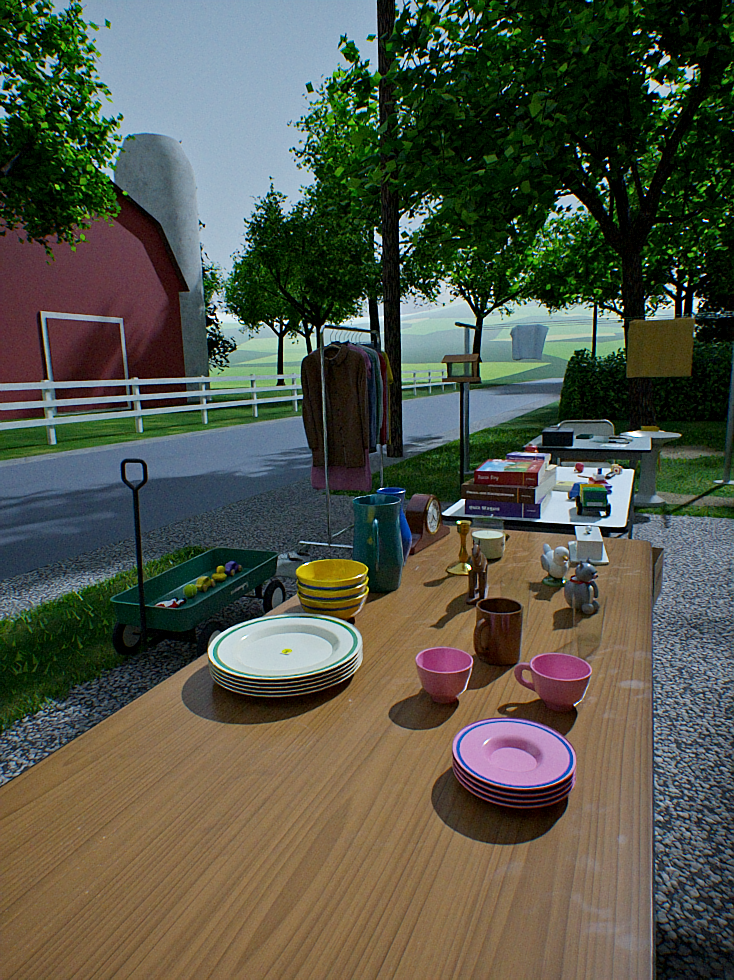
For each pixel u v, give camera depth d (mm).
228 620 3281
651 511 5348
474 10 8423
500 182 6836
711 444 9662
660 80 9288
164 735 914
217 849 692
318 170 9237
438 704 978
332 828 719
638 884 629
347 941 576
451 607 1373
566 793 738
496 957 556
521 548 1803
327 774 815
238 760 850
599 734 886
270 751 868
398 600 1424
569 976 537
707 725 2212
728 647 2808
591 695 991
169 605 2848
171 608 2611
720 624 3054
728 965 1332
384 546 1449
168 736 912
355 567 1362
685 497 5934
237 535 5011
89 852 693
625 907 603
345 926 591
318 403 4287
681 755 2047
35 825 737
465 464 7647
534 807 743
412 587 1506
